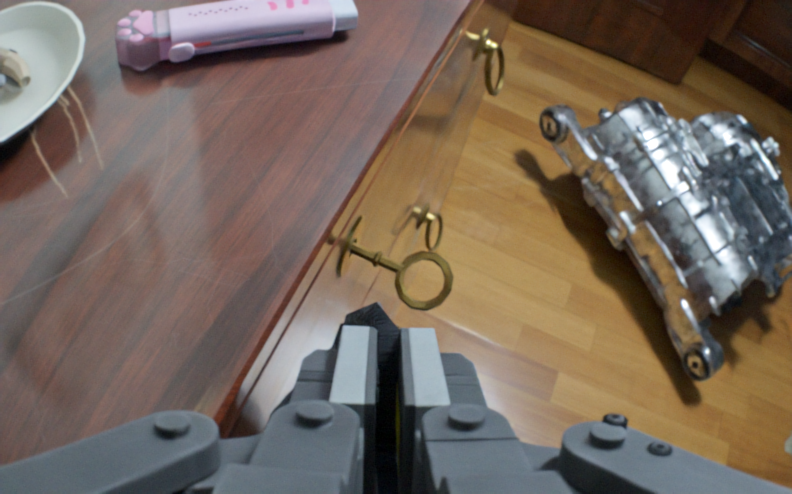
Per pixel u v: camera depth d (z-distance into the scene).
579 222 1.370
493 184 1.384
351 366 0.105
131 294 0.204
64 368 0.185
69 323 0.194
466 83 0.487
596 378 1.170
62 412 0.177
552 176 1.429
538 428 1.097
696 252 1.110
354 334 0.120
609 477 0.072
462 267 1.254
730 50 1.778
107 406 0.182
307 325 0.269
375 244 0.375
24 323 0.190
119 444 0.073
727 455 1.118
